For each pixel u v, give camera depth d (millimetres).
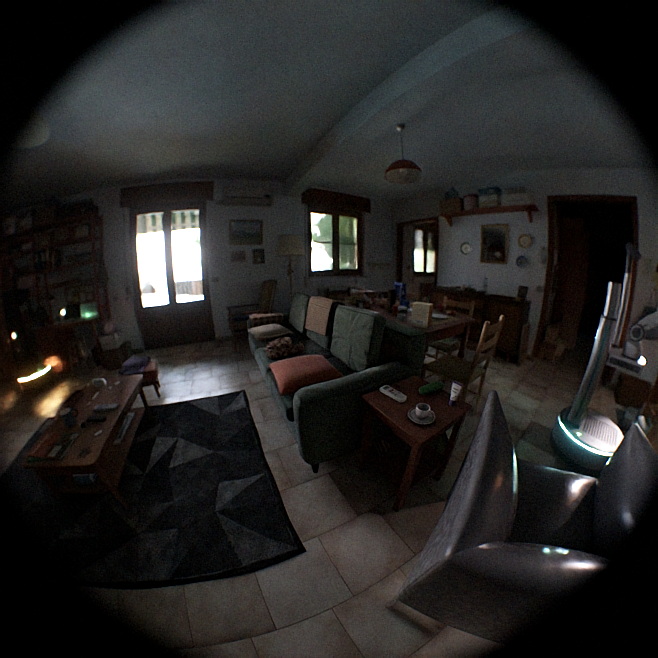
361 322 1367
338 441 1061
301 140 2008
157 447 1135
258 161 2439
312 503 918
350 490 998
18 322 1023
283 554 632
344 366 1586
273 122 1609
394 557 608
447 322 1602
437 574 215
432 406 886
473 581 167
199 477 986
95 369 2061
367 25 548
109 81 484
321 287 4017
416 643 228
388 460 1005
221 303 3299
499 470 365
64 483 488
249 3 345
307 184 2877
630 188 757
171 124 1261
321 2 394
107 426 749
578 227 2164
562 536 231
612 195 995
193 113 1214
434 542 324
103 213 2009
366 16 482
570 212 2245
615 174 863
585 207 2079
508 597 117
